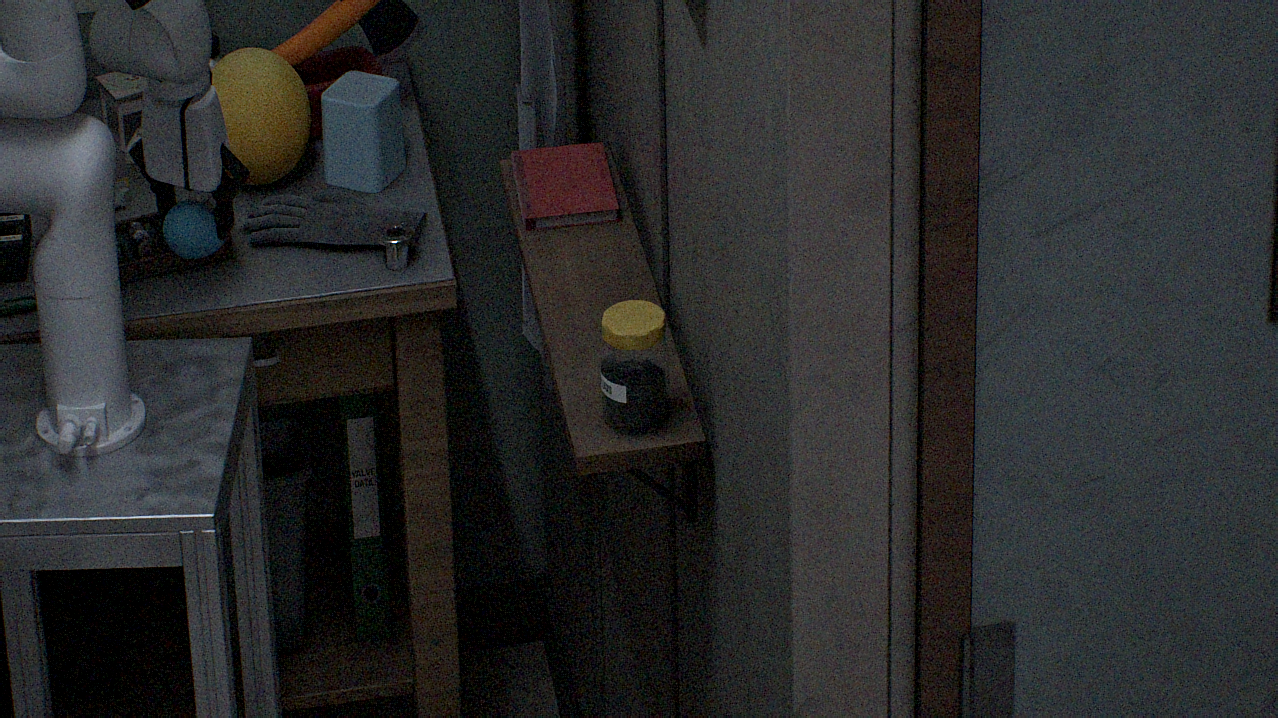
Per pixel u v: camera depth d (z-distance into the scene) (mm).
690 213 3048
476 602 4715
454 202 4469
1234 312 2645
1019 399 2641
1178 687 2777
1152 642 2754
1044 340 2624
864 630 2703
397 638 4314
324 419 4559
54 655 4198
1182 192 2595
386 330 3901
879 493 2656
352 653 4288
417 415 3940
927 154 2533
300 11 4324
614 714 4017
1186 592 2741
